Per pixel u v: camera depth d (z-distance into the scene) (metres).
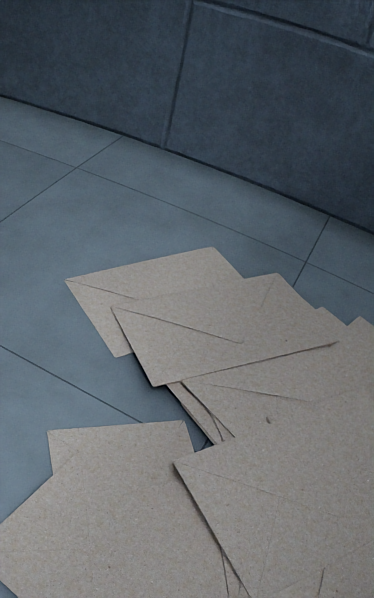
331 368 0.446
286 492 0.363
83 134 0.740
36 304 0.508
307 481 0.368
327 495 0.361
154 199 0.639
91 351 0.474
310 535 0.345
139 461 0.405
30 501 0.377
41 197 0.626
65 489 0.383
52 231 0.584
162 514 0.368
